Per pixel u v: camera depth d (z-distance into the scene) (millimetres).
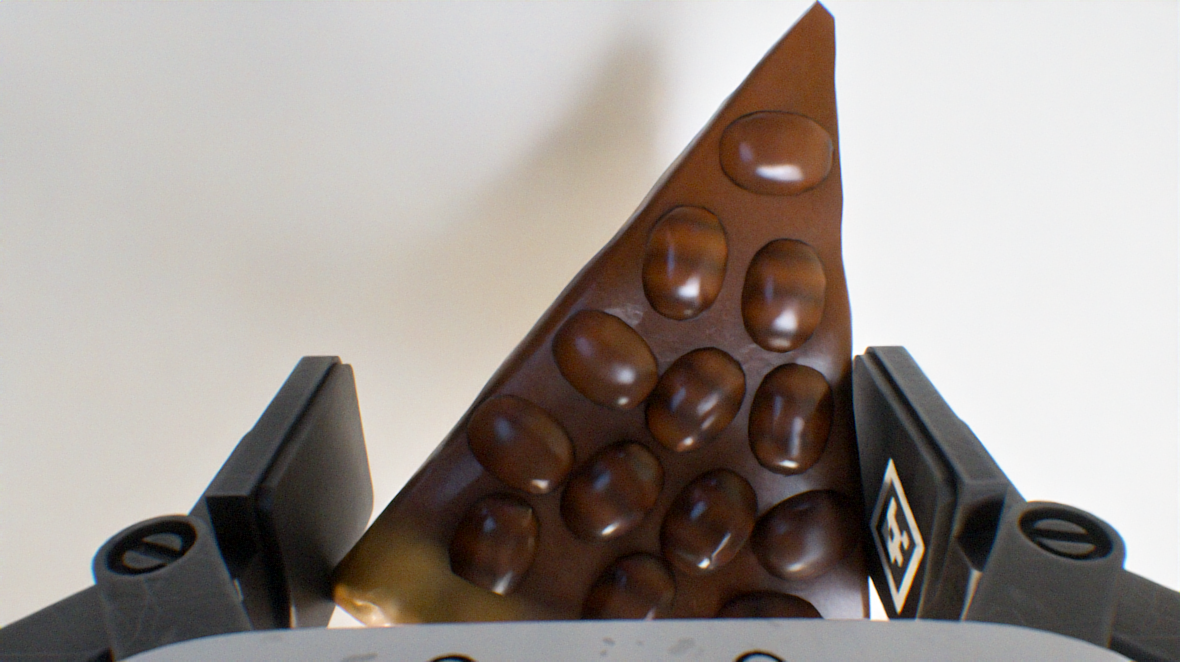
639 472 123
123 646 81
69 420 195
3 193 179
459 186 193
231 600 87
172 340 193
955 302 219
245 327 195
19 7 170
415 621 120
